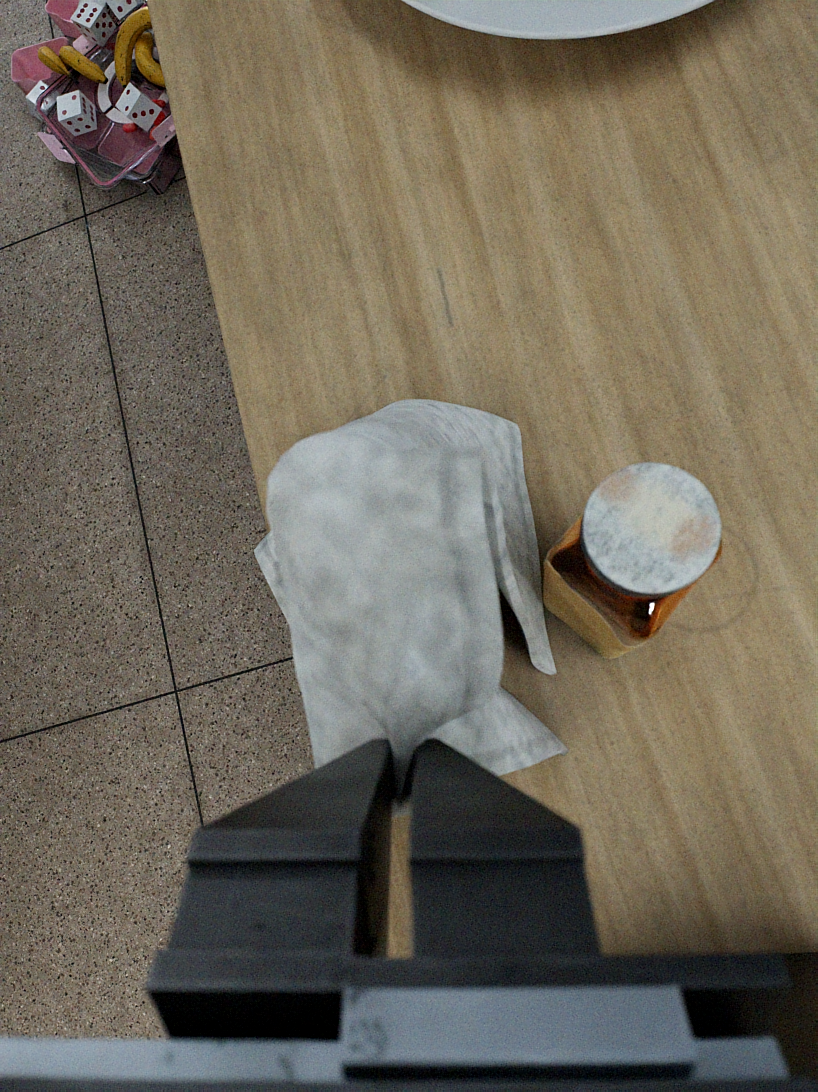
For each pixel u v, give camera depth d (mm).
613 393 419
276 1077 88
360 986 91
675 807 377
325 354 454
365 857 117
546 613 405
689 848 372
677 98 444
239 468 1395
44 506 1453
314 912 103
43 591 1422
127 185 1553
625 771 384
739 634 386
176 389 1447
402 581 180
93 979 1276
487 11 404
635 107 447
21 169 1611
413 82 477
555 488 416
